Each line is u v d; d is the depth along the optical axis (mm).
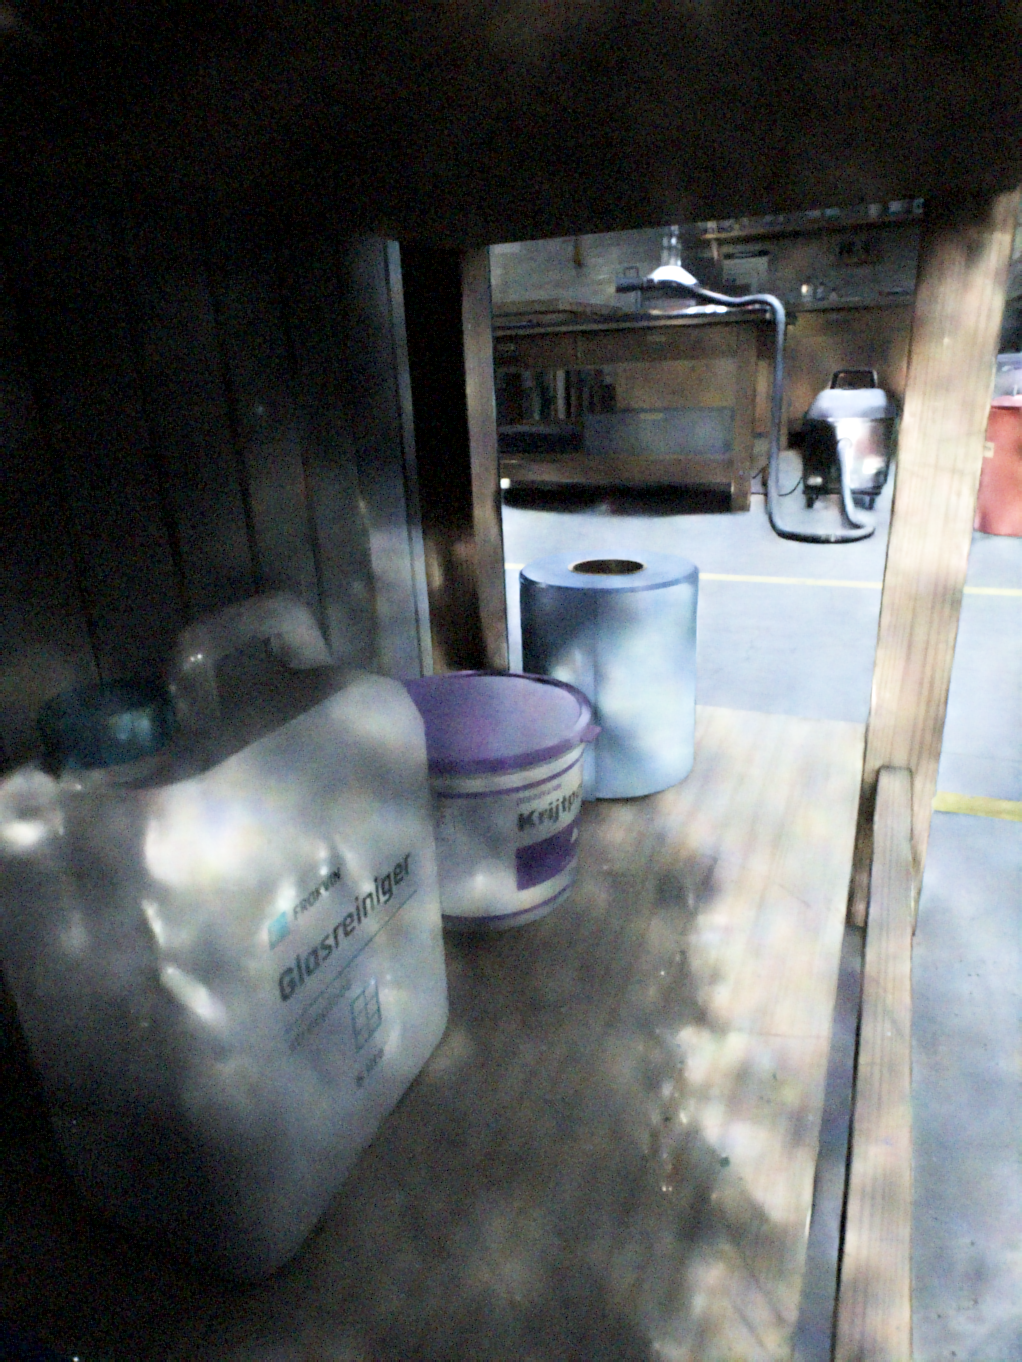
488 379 960
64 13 278
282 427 823
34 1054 373
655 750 773
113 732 319
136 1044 337
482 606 1005
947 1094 728
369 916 414
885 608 820
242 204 596
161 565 703
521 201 632
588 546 2961
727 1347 347
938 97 417
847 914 945
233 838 323
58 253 591
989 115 455
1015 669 1666
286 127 417
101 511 645
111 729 318
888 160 552
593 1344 351
